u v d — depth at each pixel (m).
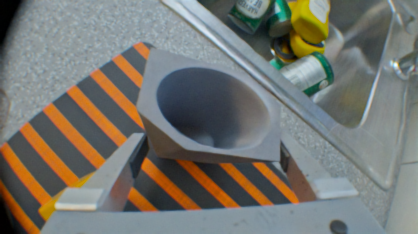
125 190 0.110
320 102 0.518
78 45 0.213
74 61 0.208
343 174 0.300
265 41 0.538
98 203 0.081
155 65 0.121
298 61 0.386
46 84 0.192
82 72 0.208
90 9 0.227
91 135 0.196
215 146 0.216
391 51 0.441
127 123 0.211
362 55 0.502
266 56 0.526
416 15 0.576
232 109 0.170
